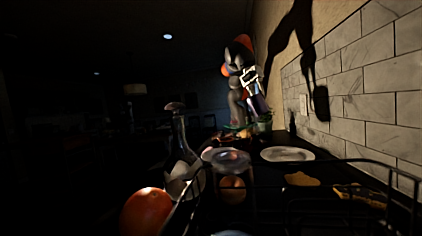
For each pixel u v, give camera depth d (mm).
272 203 324
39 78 3762
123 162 3450
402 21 277
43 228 1543
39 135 3348
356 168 424
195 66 4576
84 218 1623
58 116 4064
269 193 360
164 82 5105
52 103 3755
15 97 3262
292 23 772
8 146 1725
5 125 2764
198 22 2236
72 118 4401
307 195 336
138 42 2626
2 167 2709
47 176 1858
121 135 2883
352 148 437
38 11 1647
